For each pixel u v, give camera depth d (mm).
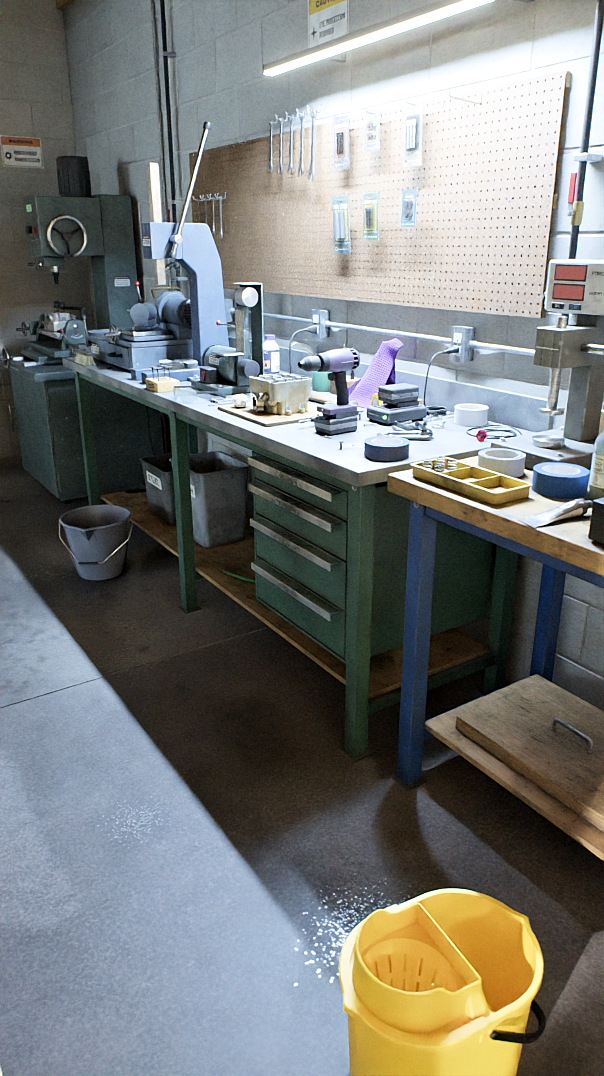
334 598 2139
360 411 2404
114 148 4485
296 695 2521
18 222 4954
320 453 2010
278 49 2968
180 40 3590
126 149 4346
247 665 2701
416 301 2561
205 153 3551
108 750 2248
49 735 2317
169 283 4174
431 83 2357
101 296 4493
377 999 1190
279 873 1807
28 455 4723
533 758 1867
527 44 2044
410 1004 1168
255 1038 1431
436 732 2034
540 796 1796
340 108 2730
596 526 1390
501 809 2011
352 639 2088
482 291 2312
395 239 2588
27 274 5078
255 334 2757
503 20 2092
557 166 2041
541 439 1893
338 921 1677
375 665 2356
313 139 2796
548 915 1693
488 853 1866
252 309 2741
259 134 3199
